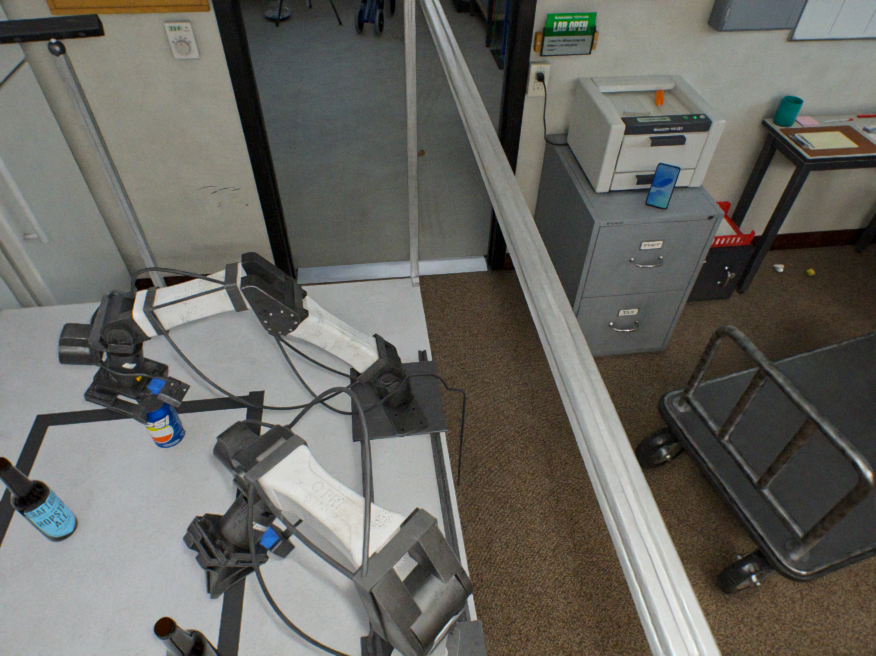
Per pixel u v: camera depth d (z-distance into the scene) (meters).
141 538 1.056
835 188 2.789
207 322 1.447
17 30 0.985
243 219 2.478
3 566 1.016
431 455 1.189
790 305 2.726
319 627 0.955
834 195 2.819
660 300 2.275
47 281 1.914
